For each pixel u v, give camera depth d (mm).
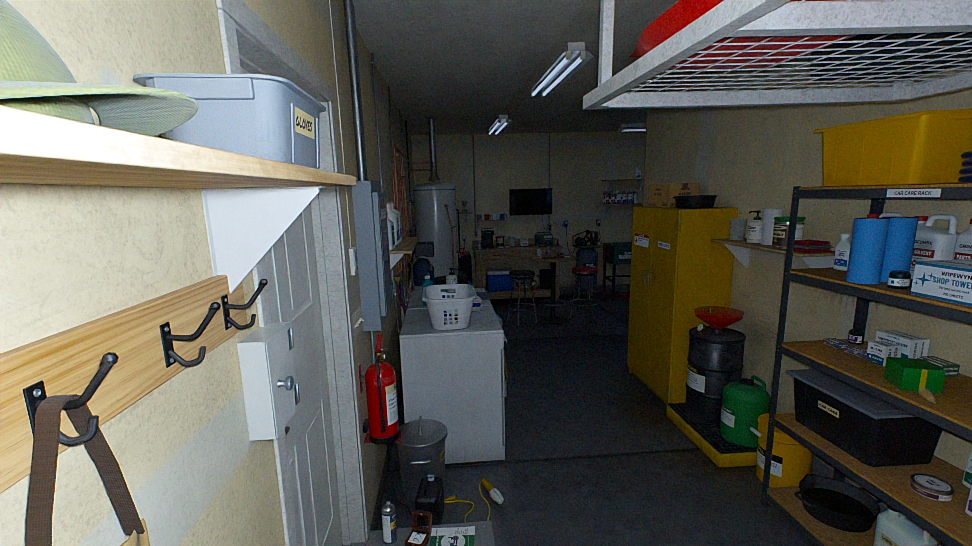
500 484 2956
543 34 2850
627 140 7826
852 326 2626
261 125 642
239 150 647
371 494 2473
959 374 2075
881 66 1384
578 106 5336
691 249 3583
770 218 3028
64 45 558
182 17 818
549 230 7951
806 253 2648
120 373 594
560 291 8248
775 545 2421
